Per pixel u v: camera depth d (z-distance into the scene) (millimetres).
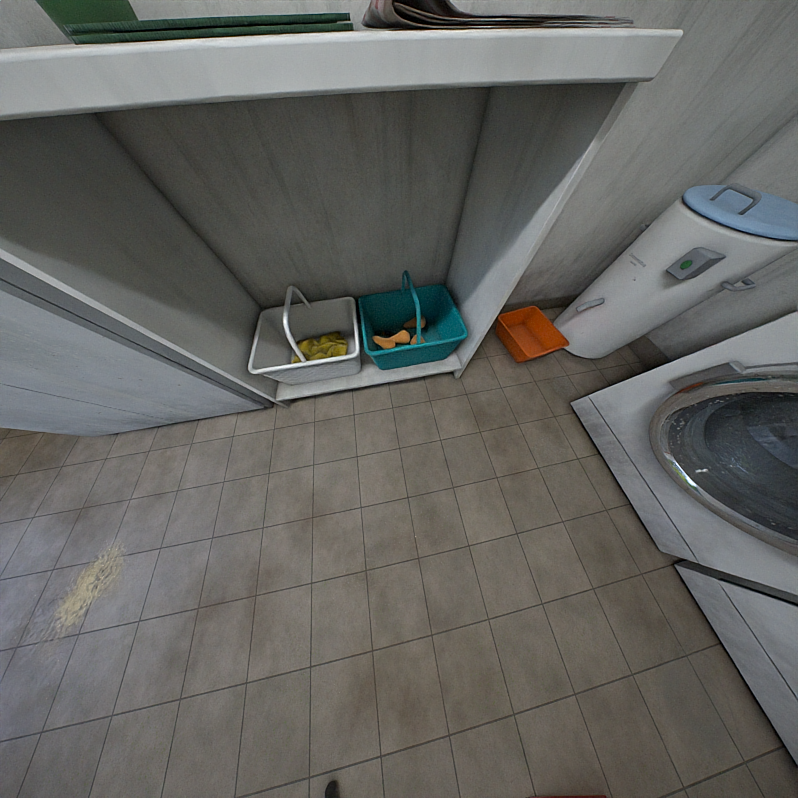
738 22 402
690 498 555
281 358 831
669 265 604
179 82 164
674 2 370
